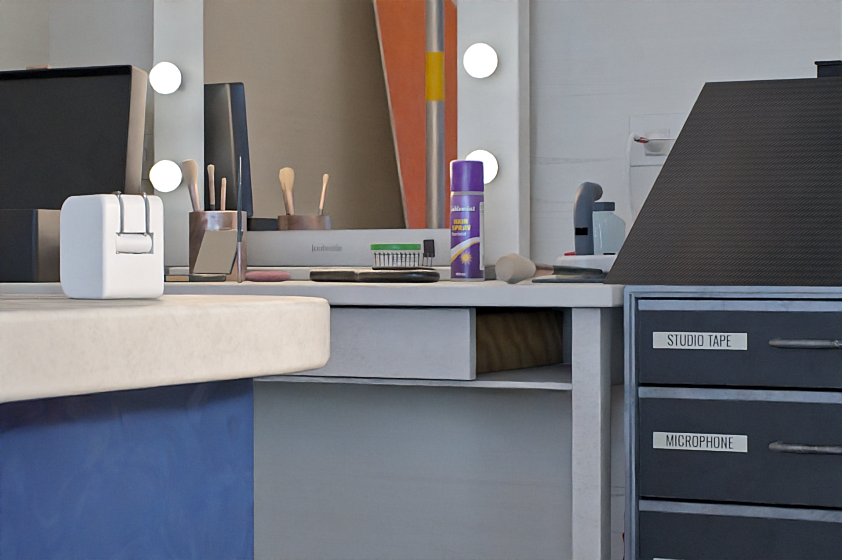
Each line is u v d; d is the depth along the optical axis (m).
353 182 2.841
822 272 2.114
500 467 2.872
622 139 2.780
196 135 2.966
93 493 0.750
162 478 0.792
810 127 2.173
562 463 2.826
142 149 2.854
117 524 0.764
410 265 2.644
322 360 0.819
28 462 0.713
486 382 2.332
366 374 2.379
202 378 0.728
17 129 2.950
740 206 2.180
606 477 2.228
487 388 2.880
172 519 0.799
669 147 2.736
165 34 2.991
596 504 2.213
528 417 2.850
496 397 2.874
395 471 2.952
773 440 2.143
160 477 0.791
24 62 3.183
